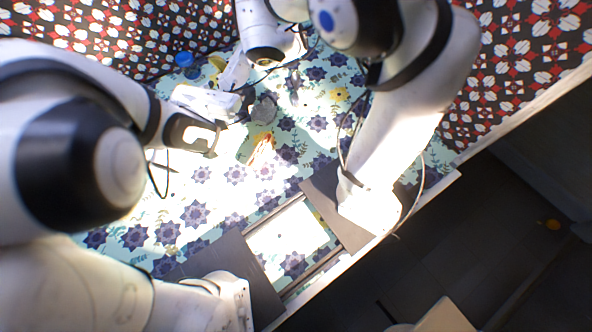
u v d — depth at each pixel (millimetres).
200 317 380
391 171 457
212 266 755
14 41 226
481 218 1669
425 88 304
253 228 811
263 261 795
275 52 596
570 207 1626
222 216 852
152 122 358
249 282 738
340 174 504
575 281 1519
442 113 355
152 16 908
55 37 795
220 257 765
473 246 1598
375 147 438
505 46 633
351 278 1522
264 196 880
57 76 231
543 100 602
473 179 1780
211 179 906
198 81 1087
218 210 860
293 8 379
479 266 1550
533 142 1598
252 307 712
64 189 168
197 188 892
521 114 660
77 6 777
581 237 1613
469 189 1750
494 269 1544
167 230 833
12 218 168
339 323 1429
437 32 257
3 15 704
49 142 168
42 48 233
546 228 1644
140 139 325
